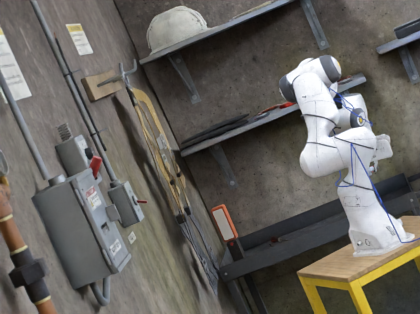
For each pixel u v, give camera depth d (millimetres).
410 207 3910
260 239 4438
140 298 3002
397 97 4419
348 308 4571
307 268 3565
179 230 3868
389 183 4361
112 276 2827
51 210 2453
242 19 4111
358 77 4192
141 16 4449
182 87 4481
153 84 4488
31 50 2959
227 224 4025
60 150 2794
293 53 4424
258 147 4495
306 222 4412
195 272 3840
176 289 3457
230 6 4415
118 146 3488
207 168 4525
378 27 4382
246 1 4407
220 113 4485
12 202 2328
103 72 3627
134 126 3849
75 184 2438
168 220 3759
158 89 4490
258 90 4459
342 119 3926
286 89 3598
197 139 4283
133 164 3590
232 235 4030
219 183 4531
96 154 3178
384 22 4377
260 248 4360
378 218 3396
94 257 2462
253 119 4328
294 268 4562
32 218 2410
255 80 4453
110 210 2577
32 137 2650
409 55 4384
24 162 2514
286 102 4316
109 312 2675
